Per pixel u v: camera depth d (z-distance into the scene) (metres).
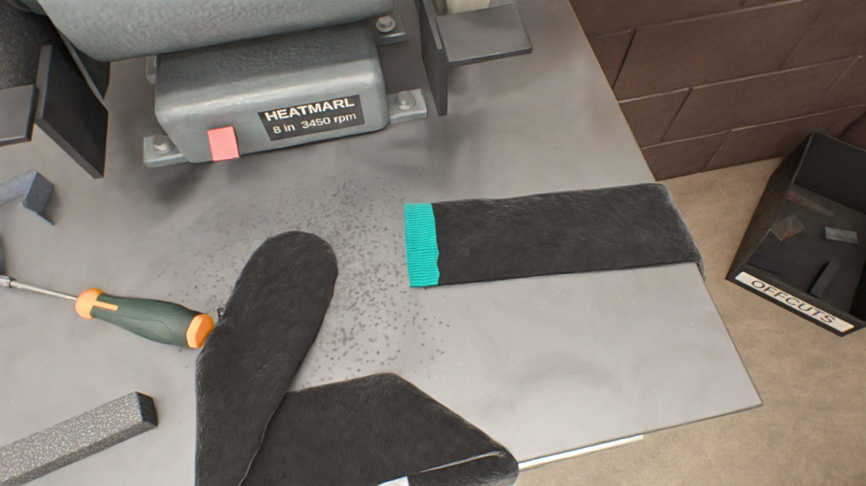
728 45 1.079
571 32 0.575
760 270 1.414
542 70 0.552
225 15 0.376
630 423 0.395
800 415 1.253
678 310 0.433
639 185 0.478
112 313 0.416
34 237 0.476
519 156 0.504
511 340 0.425
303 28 0.423
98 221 0.482
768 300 1.377
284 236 0.463
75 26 0.358
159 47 0.398
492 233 0.455
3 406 0.410
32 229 0.480
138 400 0.386
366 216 0.479
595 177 0.492
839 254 1.430
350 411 0.393
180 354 0.426
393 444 0.377
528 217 0.463
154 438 0.397
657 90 1.161
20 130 0.341
